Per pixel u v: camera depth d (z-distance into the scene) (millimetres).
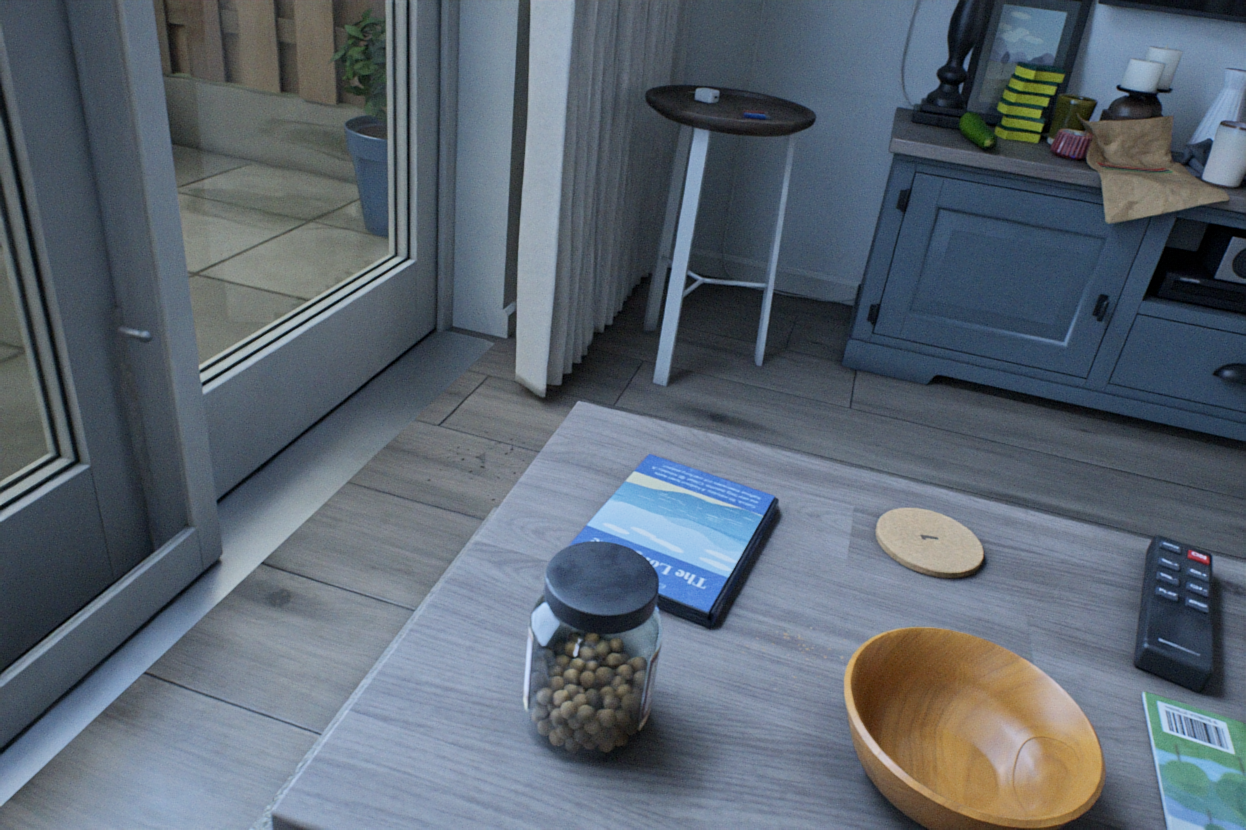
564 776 574
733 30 2407
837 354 2307
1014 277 2044
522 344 1893
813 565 792
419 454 1699
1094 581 816
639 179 2287
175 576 1281
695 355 2210
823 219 2554
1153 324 2001
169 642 1230
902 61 2322
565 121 1638
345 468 1628
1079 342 2063
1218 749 648
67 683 1126
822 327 2453
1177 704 683
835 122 2433
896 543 820
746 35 2403
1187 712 677
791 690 660
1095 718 668
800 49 2379
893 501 896
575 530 799
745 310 2500
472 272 2128
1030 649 727
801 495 887
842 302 2628
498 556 756
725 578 740
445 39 1847
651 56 2101
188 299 1175
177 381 1191
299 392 1656
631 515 802
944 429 2014
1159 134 1973
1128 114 1968
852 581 778
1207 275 1992
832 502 882
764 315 2134
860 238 2548
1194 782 619
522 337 1885
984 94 2235
